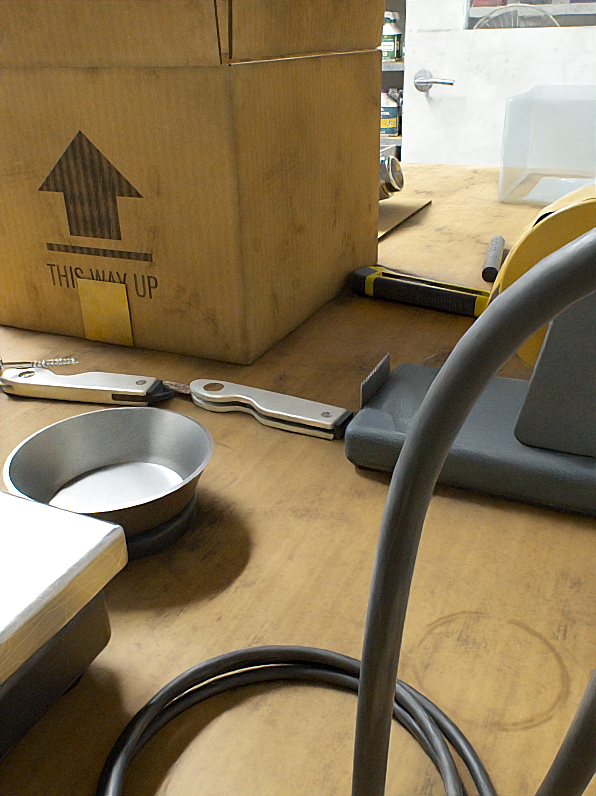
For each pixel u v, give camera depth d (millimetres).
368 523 386
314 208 630
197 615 328
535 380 375
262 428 481
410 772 256
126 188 549
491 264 742
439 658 302
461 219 987
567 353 362
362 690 108
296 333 631
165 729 275
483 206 1055
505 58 2197
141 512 344
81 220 579
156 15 480
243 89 495
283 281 600
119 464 419
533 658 301
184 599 337
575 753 101
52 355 601
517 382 463
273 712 280
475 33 2210
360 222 739
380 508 397
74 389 518
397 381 469
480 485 397
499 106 2258
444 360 572
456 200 1096
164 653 308
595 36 2061
